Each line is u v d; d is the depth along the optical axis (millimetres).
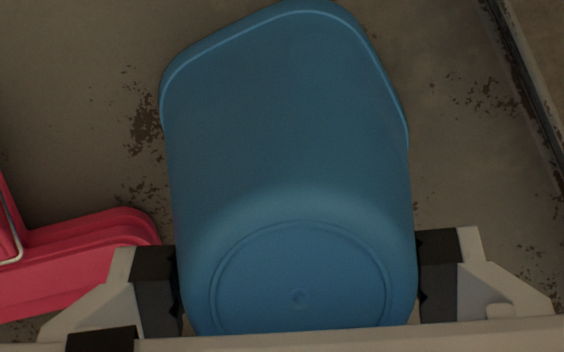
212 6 288
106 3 286
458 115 305
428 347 186
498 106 304
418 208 319
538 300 207
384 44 295
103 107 300
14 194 312
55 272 304
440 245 230
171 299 230
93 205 315
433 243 231
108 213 311
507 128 308
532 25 1149
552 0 1136
